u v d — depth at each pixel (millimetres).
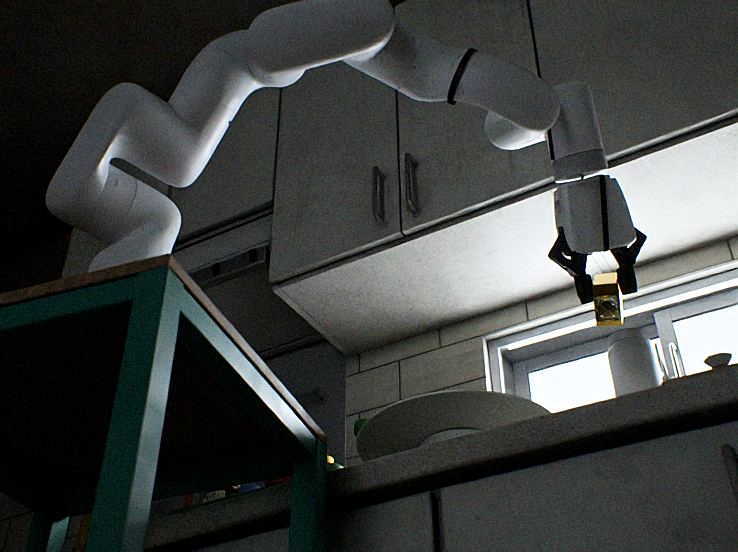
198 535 1307
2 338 968
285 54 1220
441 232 1800
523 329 1973
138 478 800
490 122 1372
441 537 1156
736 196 1728
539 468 1116
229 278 2027
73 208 1220
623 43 1782
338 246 1882
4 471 1215
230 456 1240
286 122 2199
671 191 1715
